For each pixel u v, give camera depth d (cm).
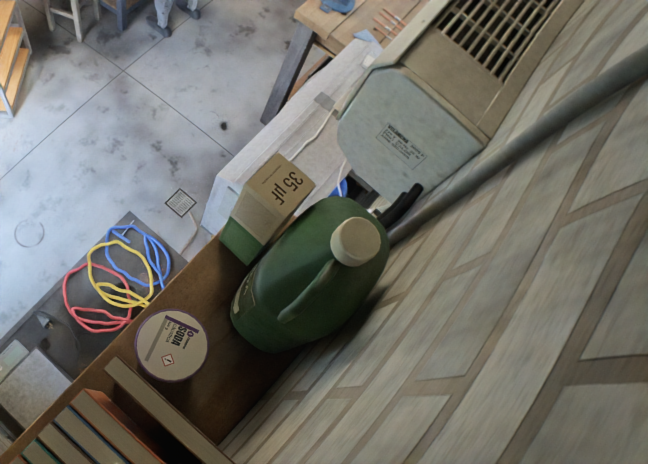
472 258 37.8
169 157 264.8
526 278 26.3
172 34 283.7
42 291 249.3
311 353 67.9
